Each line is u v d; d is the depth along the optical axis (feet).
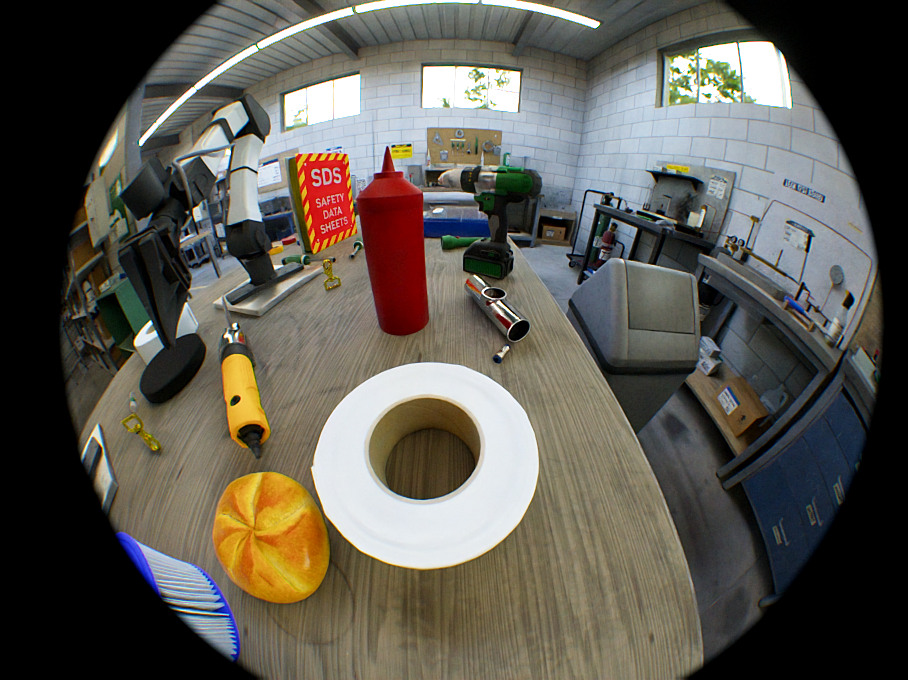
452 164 10.308
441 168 10.392
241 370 0.613
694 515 1.889
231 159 0.800
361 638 0.190
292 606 0.202
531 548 0.404
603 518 0.446
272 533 0.267
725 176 3.103
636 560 0.333
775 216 2.051
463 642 0.216
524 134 9.833
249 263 1.192
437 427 0.665
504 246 1.481
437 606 0.288
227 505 0.279
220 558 0.171
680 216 4.971
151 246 0.299
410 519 0.336
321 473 0.379
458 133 9.714
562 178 11.243
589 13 3.198
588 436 0.659
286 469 0.498
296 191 1.670
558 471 0.570
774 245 2.252
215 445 0.476
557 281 8.090
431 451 0.616
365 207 0.709
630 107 5.684
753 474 1.572
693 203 4.390
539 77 7.849
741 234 3.121
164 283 0.414
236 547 0.212
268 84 6.072
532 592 0.315
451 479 0.552
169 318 0.433
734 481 1.872
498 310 1.055
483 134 9.790
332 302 1.266
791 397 1.882
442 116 9.163
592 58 6.487
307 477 0.496
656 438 3.101
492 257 1.526
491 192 1.284
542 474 0.565
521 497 0.378
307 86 7.090
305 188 1.694
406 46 6.536
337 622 0.209
